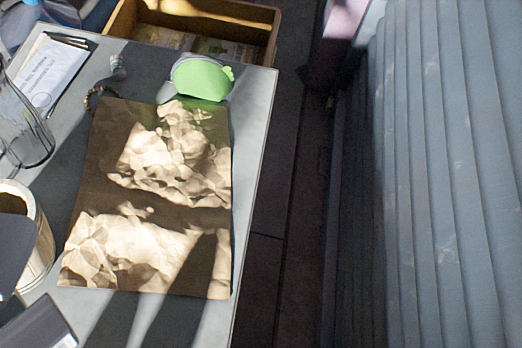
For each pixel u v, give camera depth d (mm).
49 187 786
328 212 1500
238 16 1489
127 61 959
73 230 725
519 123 628
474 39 819
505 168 657
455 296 710
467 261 679
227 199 771
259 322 1386
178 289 687
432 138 885
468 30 841
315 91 1907
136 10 1585
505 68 690
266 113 883
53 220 752
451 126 814
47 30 1010
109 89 905
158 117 865
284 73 1965
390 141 1142
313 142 1759
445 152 847
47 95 892
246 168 811
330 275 1383
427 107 939
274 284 1449
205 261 708
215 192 779
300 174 1677
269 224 1564
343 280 1316
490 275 645
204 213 758
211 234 725
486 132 707
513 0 744
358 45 1624
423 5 1113
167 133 832
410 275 877
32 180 794
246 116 878
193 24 1564
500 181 653
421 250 836
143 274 698
